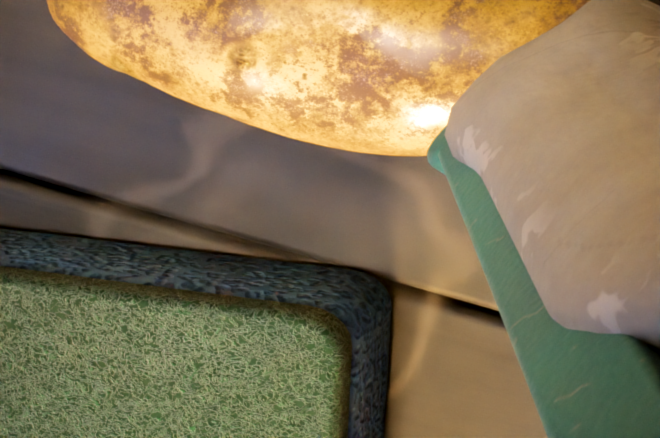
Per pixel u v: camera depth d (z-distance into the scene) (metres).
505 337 0.269
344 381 0.249
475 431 0.278
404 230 0.268
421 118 0.226
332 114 0.232
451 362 0.274
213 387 0.254
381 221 0.269
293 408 0.251
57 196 0.289
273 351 0.248
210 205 0.278
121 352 0.257
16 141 0.287
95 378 0.261
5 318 0.263
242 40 0.227
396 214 0.268
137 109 0.276
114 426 0.263
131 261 0.272
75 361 0.261
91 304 0.256
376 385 0.269
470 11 0.219
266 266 0.272
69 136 0.283
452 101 0.223
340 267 0.279
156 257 0.275
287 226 0.275
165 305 0.252
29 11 0.276
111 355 0.258
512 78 0.060
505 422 0.275
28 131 0.285
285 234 0.276
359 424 0.263
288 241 0.276
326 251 0.274
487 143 0.058
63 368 0.262
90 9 0.238
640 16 0.059
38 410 0.267
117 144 0.280
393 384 0.280
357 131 0.233
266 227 0.276
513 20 0.218
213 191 0.277
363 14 0.221
